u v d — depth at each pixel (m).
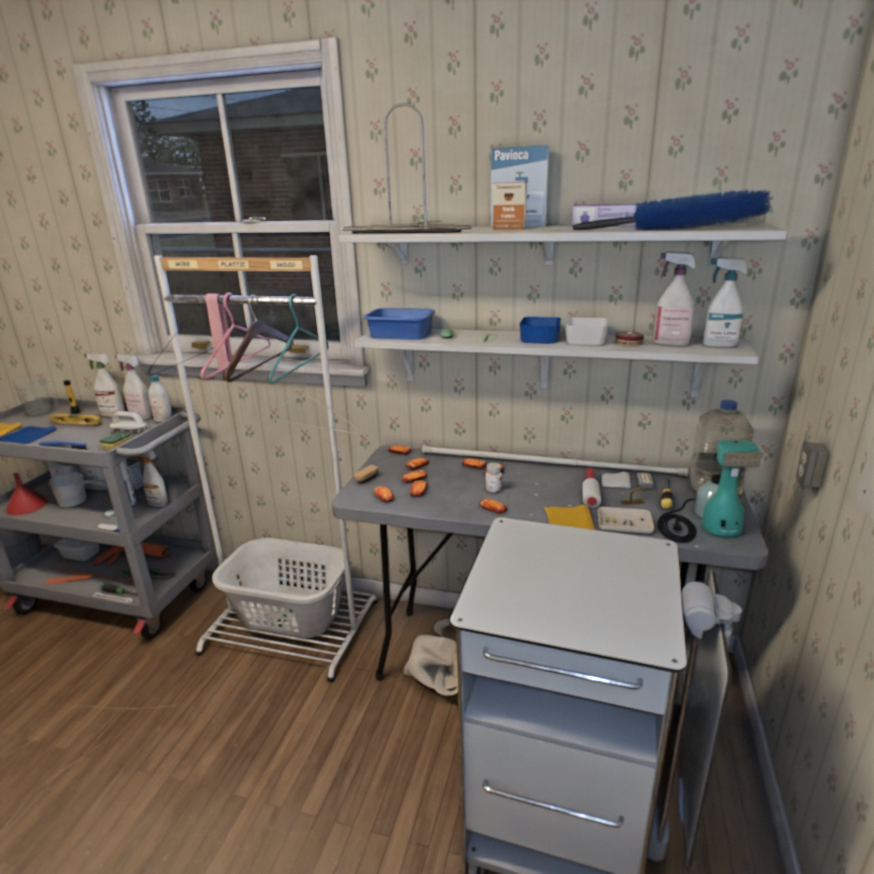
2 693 2.233
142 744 2.009
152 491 2.451
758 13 1.553
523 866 1.507
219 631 2.415
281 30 1.877
